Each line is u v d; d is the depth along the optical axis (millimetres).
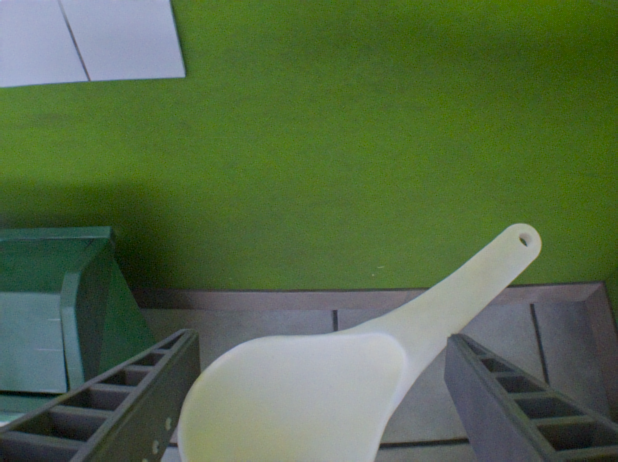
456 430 887
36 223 754
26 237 655
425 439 879
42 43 465
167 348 130
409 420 899
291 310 1016
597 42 477
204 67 511
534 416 96
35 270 584
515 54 496
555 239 813
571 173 663
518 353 965
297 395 137
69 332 534
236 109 563
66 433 87
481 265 156
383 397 134
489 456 96
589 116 569
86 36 462
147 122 576
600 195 707
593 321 980
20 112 553
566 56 495
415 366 134
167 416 110
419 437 881
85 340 553
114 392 98
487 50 493
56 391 539
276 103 556
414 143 613
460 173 663
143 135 594
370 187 687
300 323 1001
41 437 76
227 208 725
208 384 125
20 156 619
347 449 127
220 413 126
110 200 705
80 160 630
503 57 500
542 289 961
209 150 620
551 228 783
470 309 148
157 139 601
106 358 632
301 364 137
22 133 583
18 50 470
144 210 727
